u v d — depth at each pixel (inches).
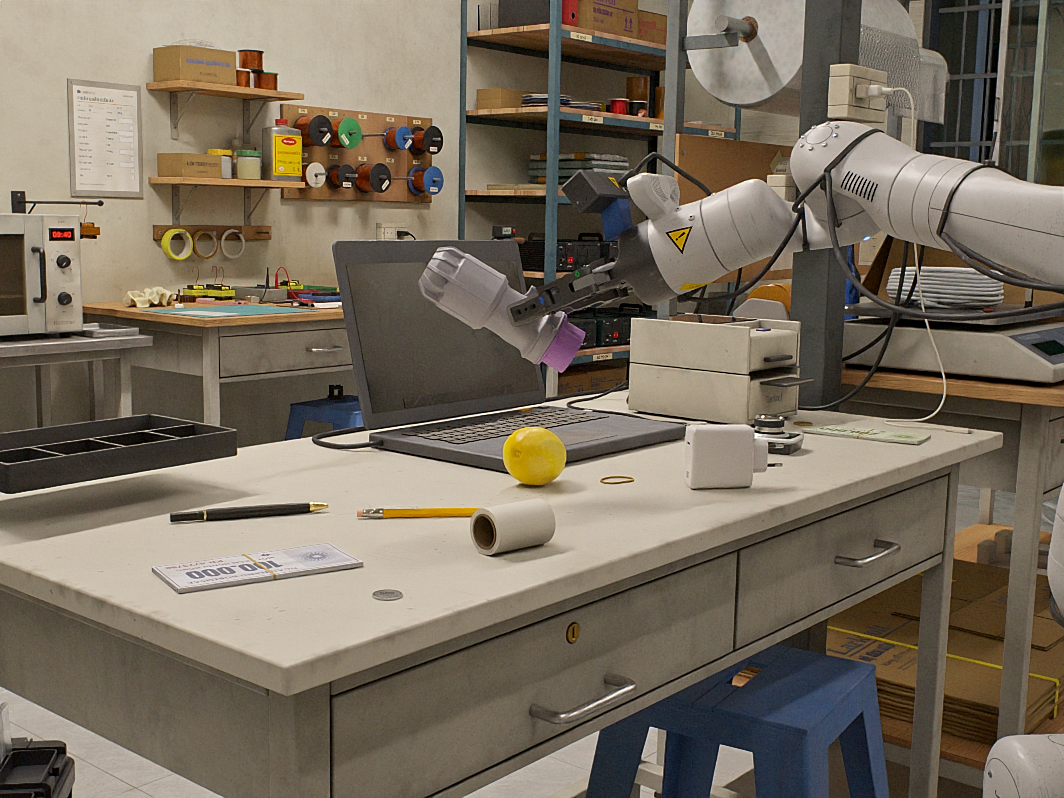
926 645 67.01
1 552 39.42
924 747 67.66
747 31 81.28
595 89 209.03
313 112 163.55
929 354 72.47
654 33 197.30
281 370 134.35
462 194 186.12
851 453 59.20
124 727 40.09
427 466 54.16
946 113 318.95
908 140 219.08
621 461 56.13
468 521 44.60
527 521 40.38
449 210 185.74
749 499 49.01
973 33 307.48
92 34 139.66
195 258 153.04
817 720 57.90
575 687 41.97
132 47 143.56
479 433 58.33
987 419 72.45
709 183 86.12
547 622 40.42
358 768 34.59
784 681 62.66
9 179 134.20
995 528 130.13
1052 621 91.17
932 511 64.04
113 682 40.24
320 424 171.12
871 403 76.91
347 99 168.60
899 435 63.53
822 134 41.81
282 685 30.23
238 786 36.45
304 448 57.70
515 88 193.91
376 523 44.05
